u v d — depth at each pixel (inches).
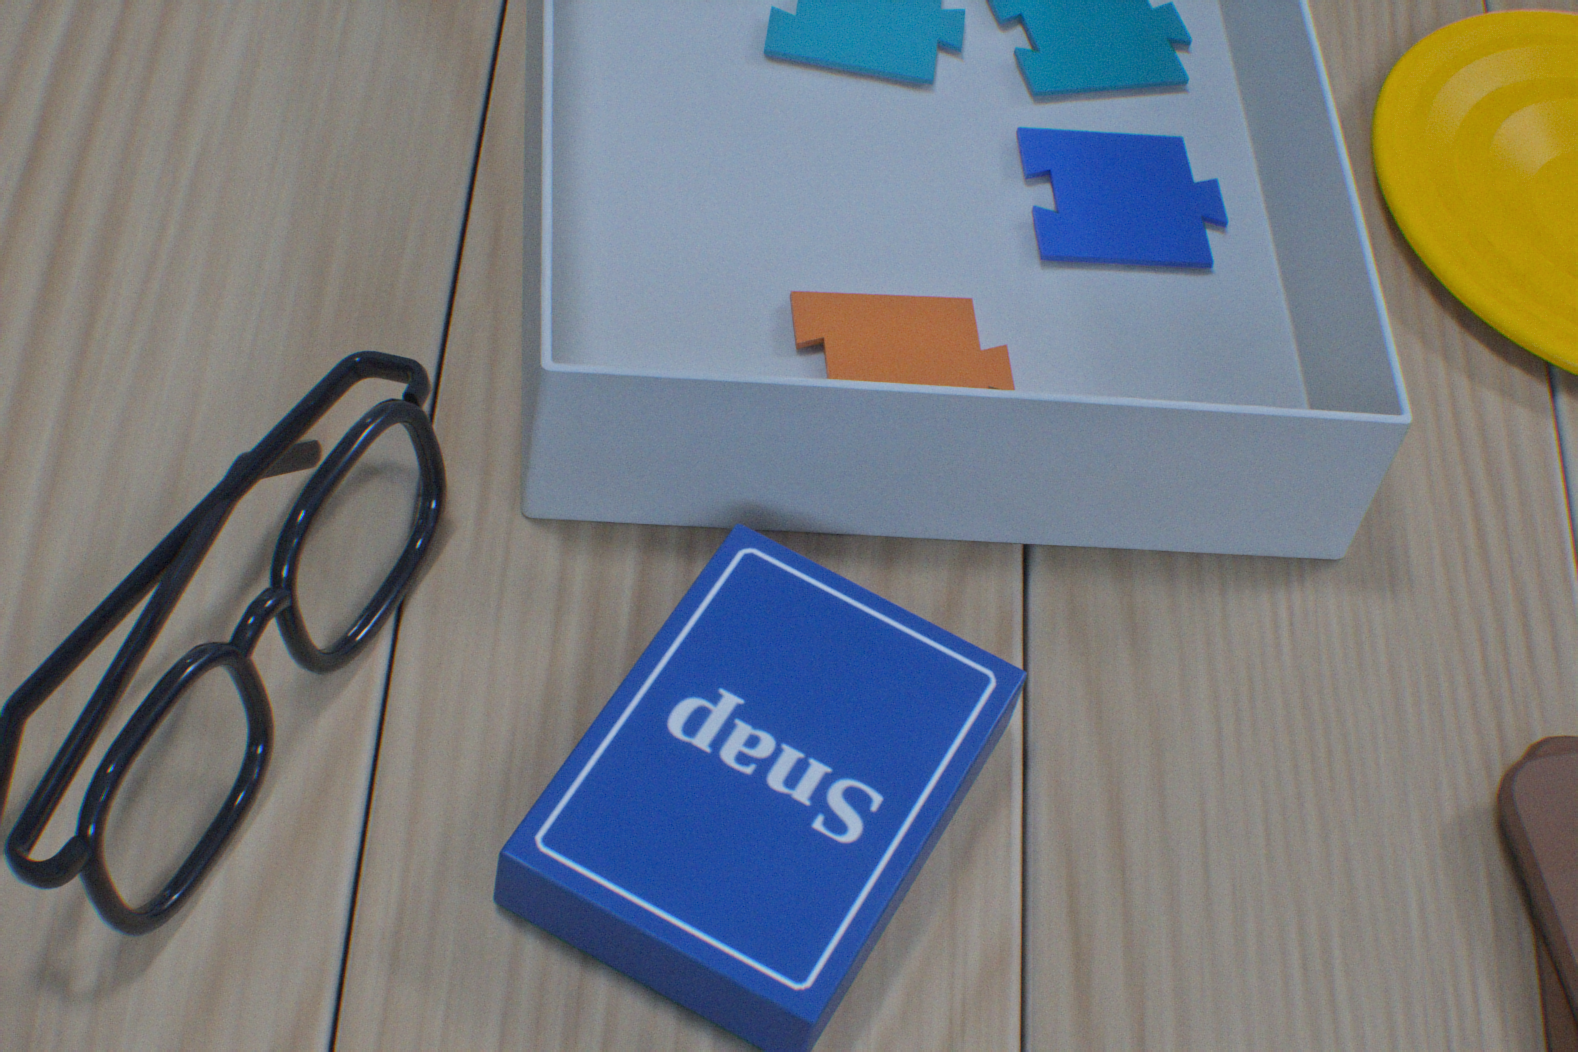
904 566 23.00
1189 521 23.19
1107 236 25.33
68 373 22.85
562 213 24.67
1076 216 25.42
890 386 21.67
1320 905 21.63
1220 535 23.37
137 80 24.99
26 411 22.55
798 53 26.15
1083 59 26.73
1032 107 26.44
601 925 19.89
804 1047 19.74
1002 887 21.30
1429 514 24.25
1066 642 22.79
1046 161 25.79
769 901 20.00
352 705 21.36
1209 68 27.19
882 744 20.96
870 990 20.58
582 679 21.84
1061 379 24.40
